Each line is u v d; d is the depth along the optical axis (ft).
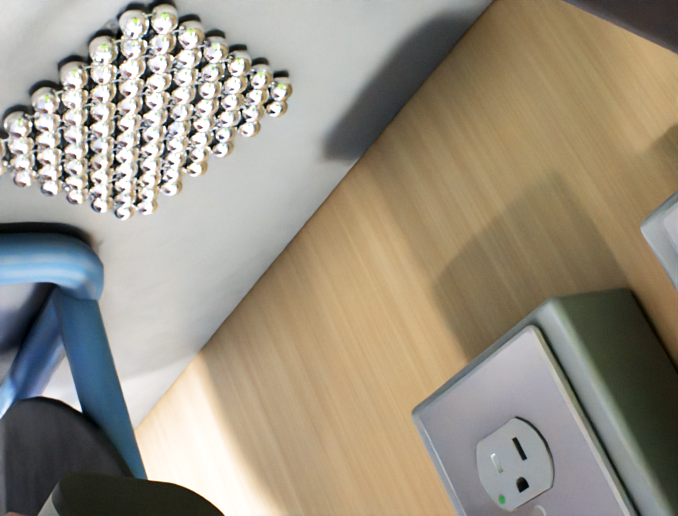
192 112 1.190
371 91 1.364
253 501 1.837
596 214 1.189
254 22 1.132
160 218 1.435
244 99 1.260
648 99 1.117
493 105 1.308
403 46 1.297
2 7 0.945
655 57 1.104
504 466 1.099
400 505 1.510
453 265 1.388
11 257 1.258
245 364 1.823
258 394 1.797
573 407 1.024
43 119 1.086
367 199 1.523
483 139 1.326
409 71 1.357
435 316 1.423
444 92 1.377
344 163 1.513
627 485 0.991
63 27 1.008
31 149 1.120
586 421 1.018
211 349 1.915
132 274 1.549
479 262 1.349
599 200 1.184
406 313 1.471
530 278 1.279
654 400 1.047
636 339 1.094
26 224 1.303
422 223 1.431
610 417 1.005
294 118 1.347
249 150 1.372
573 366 1.039
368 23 1.222
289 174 1.475
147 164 1.250
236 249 1.620
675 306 1.109
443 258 1.403
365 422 1.563
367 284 1.537
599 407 1.014
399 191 1.465
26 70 1.041
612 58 1.152
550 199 1.244
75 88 1.053
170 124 1.206
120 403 1.366
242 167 1.404
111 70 1.059
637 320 1.118
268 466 1.788
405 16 1.239
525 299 1.288
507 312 1.315
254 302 1.786
